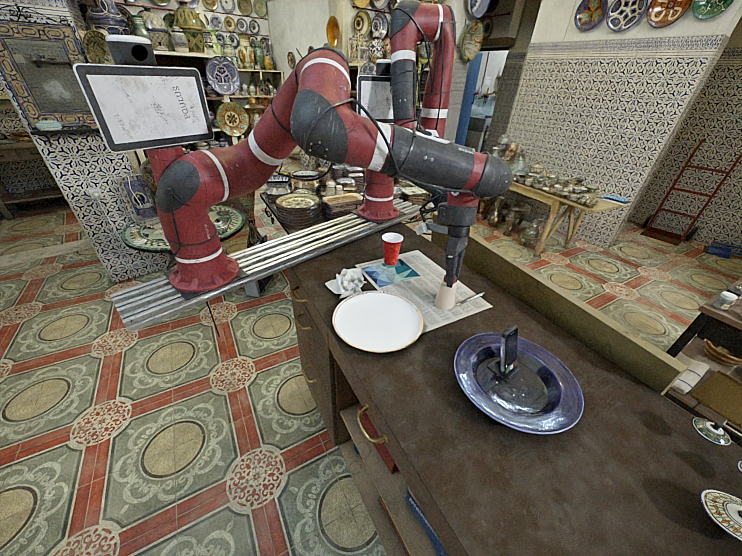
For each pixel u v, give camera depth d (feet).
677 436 2.074
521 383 2.338
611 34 9.336
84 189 7.225
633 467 1.896
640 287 9.249
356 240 4.367
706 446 2.023
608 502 1.732
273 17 23.404
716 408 5.067
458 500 1.715
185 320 7.360
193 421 5.261
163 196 2.418
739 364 5.726
